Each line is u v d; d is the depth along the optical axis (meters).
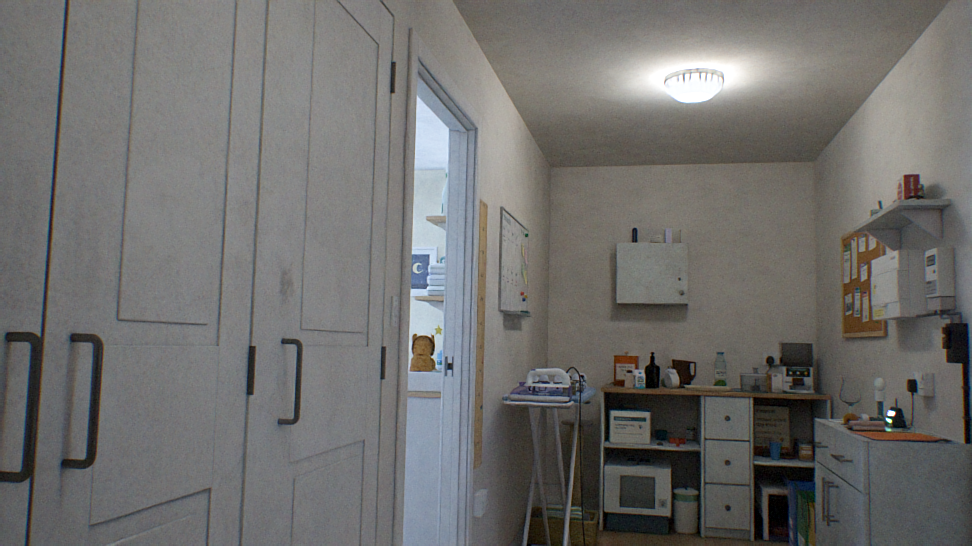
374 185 2.155
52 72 1.006
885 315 3.296
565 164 5.578
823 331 5.003
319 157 1.806
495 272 3.755
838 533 3.060
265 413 1.550
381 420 2.204
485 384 3.544
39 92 0.985
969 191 2.673
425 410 3.479
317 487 1.801
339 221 1.921
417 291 5.793
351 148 1.994
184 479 1.291
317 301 1.798
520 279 4.382
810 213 5.300
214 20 1.376
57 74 1.015
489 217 3.616
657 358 5.412
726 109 4.212
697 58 3.481
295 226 1.685
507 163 4.046
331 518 1.880
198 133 1.329
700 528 4.875
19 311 0.956
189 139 1.303
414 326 5.780
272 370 1.586
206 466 1.354
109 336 1.121
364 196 2.084
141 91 1.182
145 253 1.192
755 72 3.640
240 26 1.460
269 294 1.564
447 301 3.272
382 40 2.213
